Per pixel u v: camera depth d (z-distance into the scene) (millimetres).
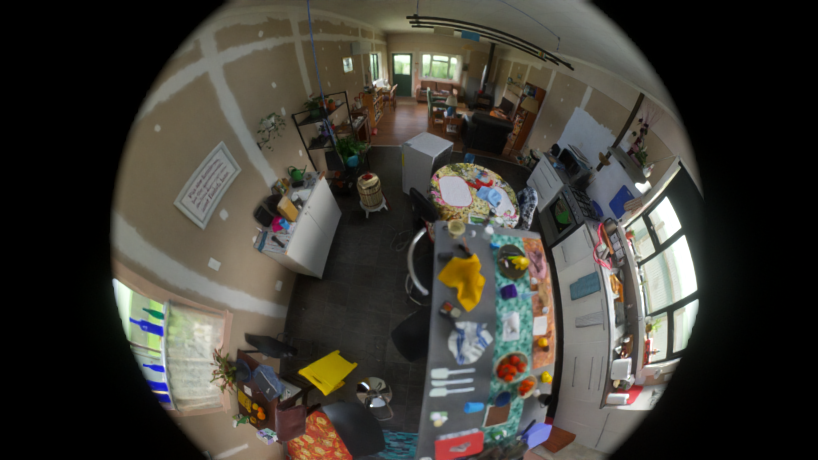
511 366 652
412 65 4154
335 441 824
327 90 1742
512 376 602
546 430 310
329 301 1749
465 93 4937
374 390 1234
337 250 2071
